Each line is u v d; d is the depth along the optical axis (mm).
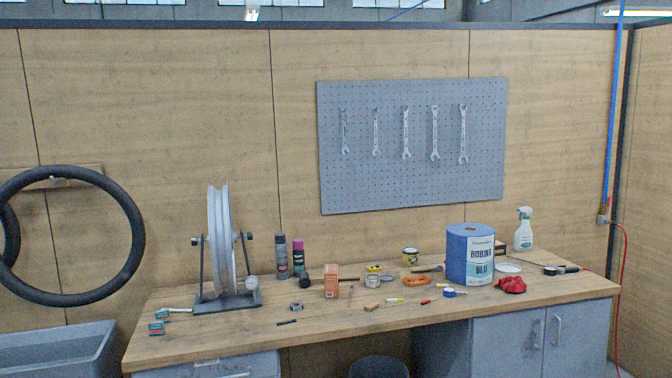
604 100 2734
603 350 2213
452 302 2017
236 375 1730
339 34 2280
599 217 2859
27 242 2117
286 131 2309
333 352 2617
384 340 2684
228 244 1805
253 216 2351
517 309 2009
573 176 2785
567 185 2787
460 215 2646
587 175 2809
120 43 2052
